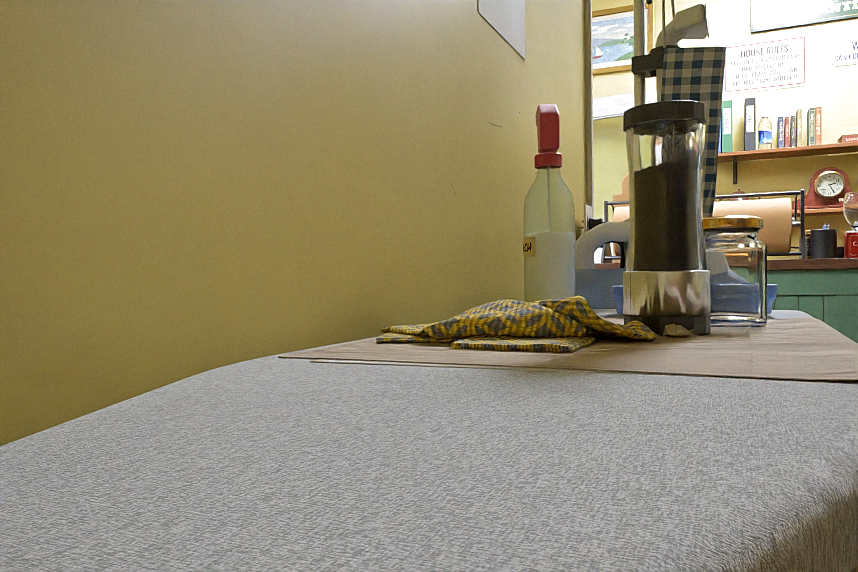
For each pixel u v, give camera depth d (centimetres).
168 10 42.6
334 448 19.9
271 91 51.8
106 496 15.7
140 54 40.6
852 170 391.7
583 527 13.4
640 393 28.3
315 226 57.1
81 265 36.9
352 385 31.4
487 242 95.2
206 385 32.0
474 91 90.8
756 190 412.5
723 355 39.8
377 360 39.9
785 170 405.8
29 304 34.2
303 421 23.7
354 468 17.8
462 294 86.7
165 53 42.3
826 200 382.5
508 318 48.1
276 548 12.6
